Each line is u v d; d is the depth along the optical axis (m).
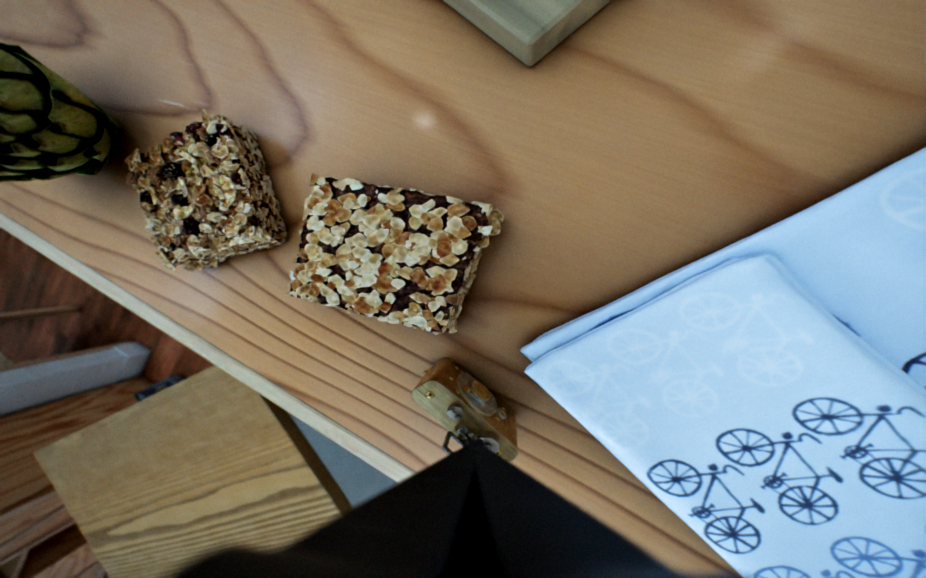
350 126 0.140
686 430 0.103
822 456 0.096
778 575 0.100
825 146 0.097
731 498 0.101
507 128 0.122
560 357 0.110
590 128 0.114
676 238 0.111
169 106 0.167
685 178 0.108
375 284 0.122
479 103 0.124
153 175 0.148
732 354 0.098
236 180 0.137
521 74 0.118
